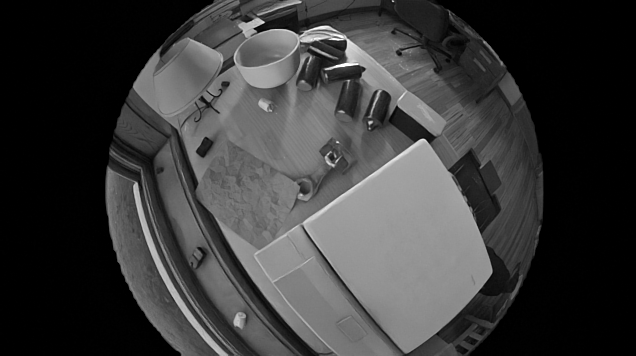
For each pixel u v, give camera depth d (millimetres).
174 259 485
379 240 373
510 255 1236
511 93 1250
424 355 551
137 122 380
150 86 479
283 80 581
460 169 501
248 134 619
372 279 361
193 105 646
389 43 1586
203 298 500
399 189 388
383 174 393
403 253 368
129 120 326
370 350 312
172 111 416
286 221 577
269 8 1036
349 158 525
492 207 489
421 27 1064
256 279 548
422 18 921
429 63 1554
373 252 369
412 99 514
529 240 1240
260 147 612
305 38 696
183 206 554
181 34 558
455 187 389
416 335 334
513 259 1224
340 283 370
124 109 245
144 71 352
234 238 567
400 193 387
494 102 1517
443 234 373
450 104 1471
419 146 403
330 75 596
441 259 364
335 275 373
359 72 608
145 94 426
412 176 392
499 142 1426
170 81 331
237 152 608
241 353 428
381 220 379
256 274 551
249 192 588
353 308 348
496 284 778
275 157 606
